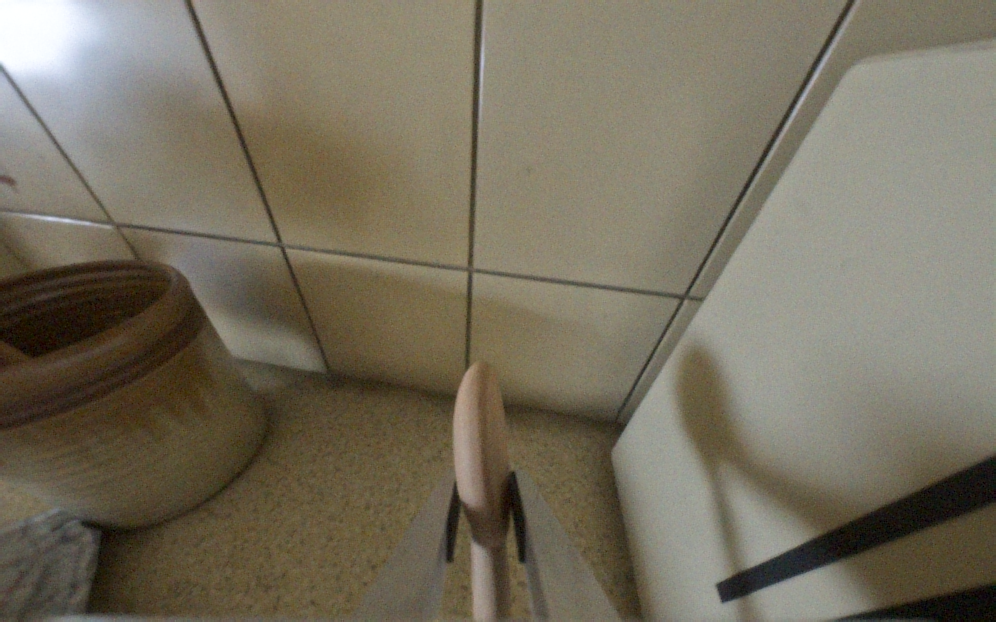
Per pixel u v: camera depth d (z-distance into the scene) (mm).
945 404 66
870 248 84
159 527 202
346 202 198
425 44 143
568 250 192
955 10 113
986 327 62
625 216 175
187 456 191
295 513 214
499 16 133
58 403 137
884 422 76
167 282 204
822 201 100
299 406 285
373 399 296
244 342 306
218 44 157
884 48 121
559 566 66
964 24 114
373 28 143
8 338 178
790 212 111
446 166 174
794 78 130
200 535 200
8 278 175
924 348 71
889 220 81
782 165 149
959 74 71
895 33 118
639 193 166
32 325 186
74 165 214
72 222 247
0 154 218
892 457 73
